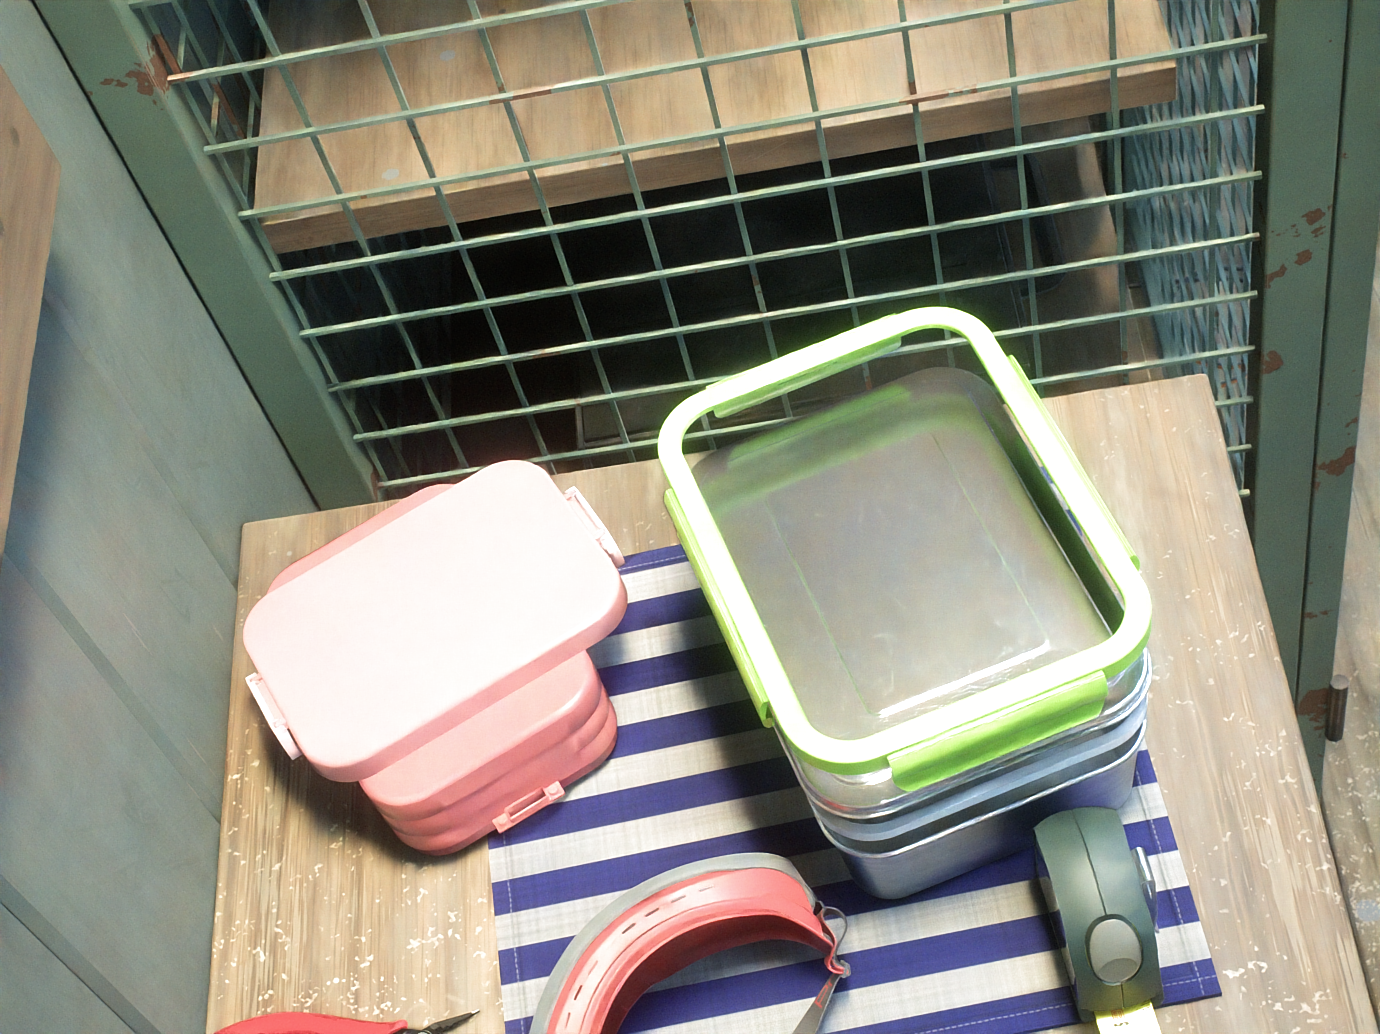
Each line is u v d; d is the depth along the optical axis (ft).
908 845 3.077
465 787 3.308
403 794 3.286
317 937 3.416
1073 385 5.026
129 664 3.316
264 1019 3.316
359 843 3.500
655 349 4.846
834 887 3.288
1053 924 3.139
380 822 3.515
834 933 3.245
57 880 2.941
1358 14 3.524
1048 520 3.150
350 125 3.646
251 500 4.028
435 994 3.323
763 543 3.208
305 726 3.345
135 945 3.168
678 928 3.045
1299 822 3.225
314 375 4.126
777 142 3.836
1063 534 3.131
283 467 4.259
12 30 3.257
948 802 3.020
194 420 3.786
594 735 3.390
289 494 4.270
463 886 3.421
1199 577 3.496
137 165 3.629
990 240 4.848
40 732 2.963
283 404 4.158
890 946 3.217
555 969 3.037
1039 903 3.212
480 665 3.337
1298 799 3.246
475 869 3.434
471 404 5.329
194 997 3.362
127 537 3.390
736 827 3.376
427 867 3.452
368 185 3.940
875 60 3.884
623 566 3.699
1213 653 3.413
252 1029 3.310
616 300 4.951
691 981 3.243
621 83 3.971
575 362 4.876
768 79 3.907
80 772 3.072
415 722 3.300
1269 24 3.561
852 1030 3.153
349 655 3.409
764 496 3.256
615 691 3.559
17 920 2.804
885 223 4.935
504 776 3.341
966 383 3.319
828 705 3.031
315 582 3.516
